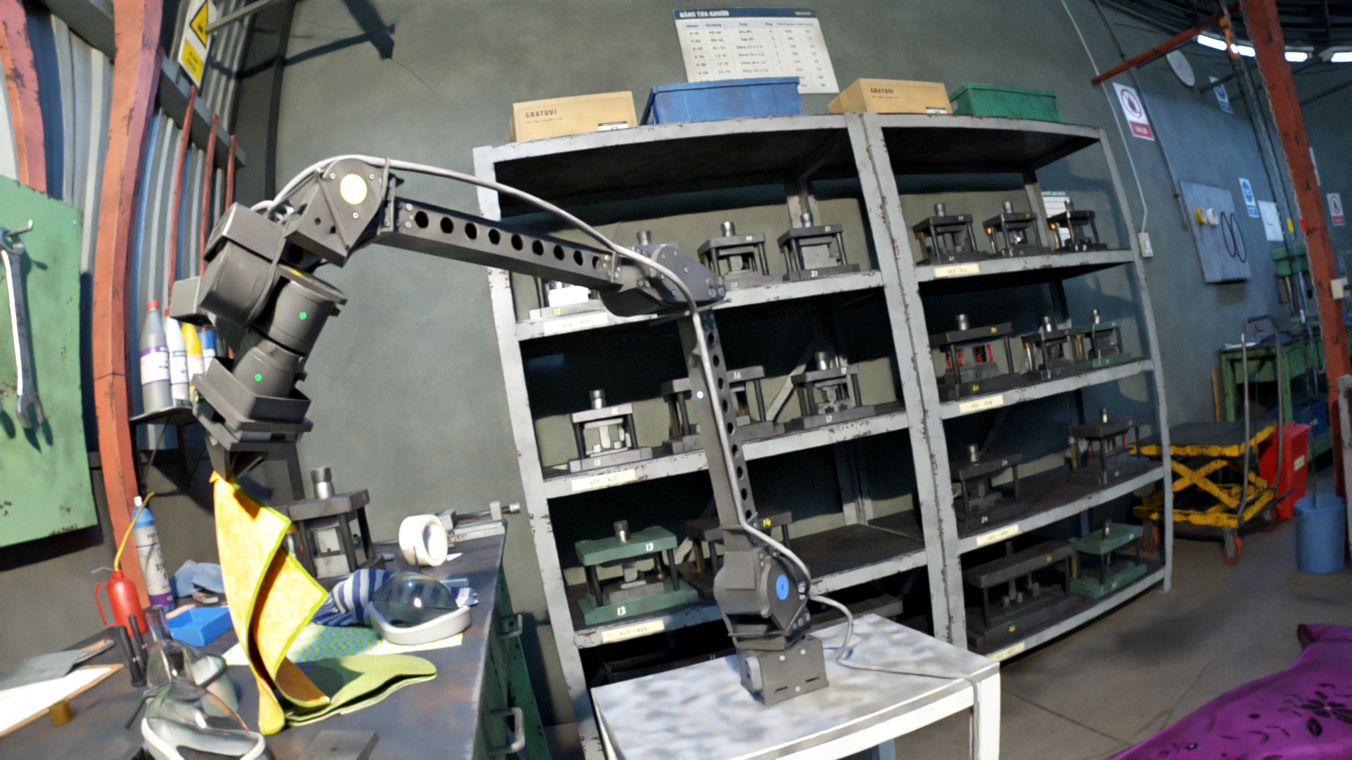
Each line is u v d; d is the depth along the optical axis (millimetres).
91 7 1009
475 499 2538
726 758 785
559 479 1940
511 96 2592
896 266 2146
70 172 1028
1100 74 3179
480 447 2547
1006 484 2802
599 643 1946
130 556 1047
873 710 833
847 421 2108
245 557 491
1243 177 3513
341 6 2453
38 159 830
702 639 2190
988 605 2253
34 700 489
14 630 695
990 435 2844
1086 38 3183
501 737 882
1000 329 2254
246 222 453
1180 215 3256
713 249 2093
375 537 2466
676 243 2079
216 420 490
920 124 2173
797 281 2075
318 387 2440
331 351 2452
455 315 2541
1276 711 1132
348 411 2460
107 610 941
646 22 2697
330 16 2444
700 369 922
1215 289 3307
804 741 800
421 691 601
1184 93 3396
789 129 2086
